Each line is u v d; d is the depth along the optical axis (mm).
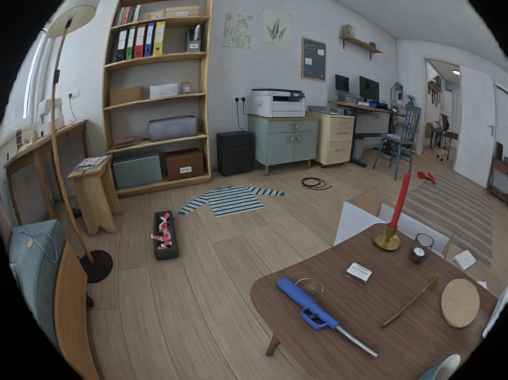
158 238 1048
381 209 1325
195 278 896
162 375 381
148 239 1119
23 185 596
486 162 1788
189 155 1754
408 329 249
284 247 1146
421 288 342
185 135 1674
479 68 1393
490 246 779
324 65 2396
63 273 411
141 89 1400
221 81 1918
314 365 228
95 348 339
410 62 2877
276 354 554
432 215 1370
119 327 522
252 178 2040
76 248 870
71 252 556
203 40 1552
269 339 620
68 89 1093
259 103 1946
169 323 632
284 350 570
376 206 1289
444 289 301
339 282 410
